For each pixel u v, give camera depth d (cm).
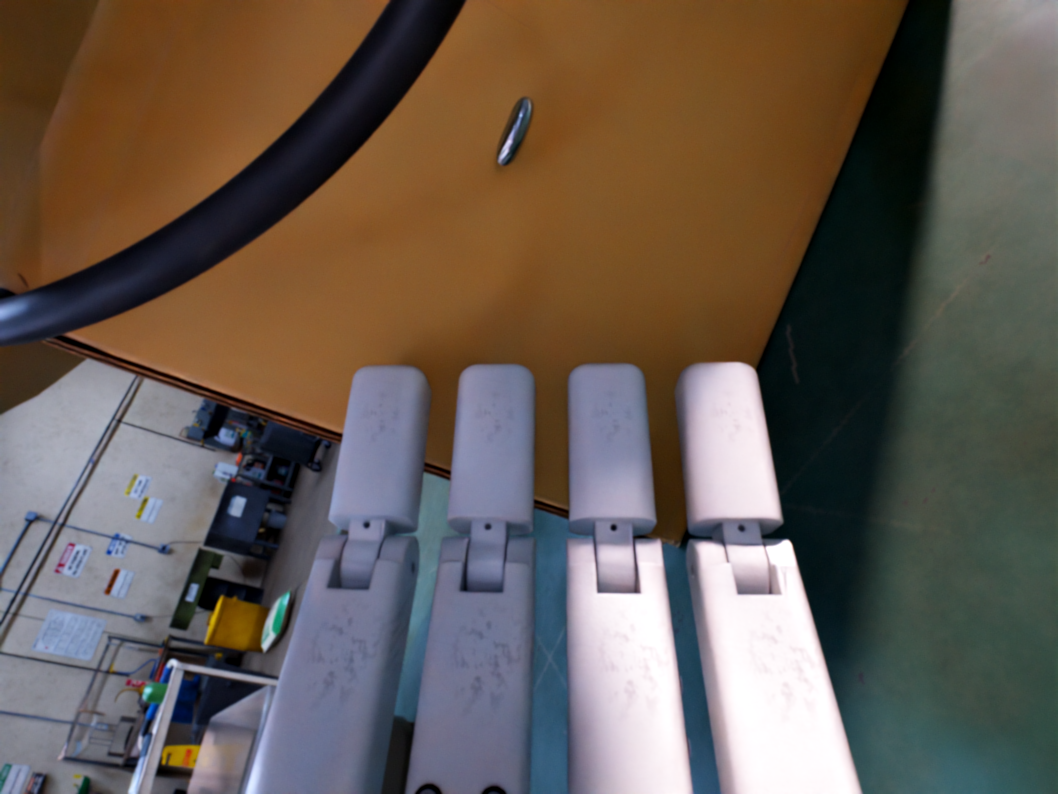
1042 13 12.4
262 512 783.5
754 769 7.0
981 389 11.0
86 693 643.9
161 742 217.5
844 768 6.9
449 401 13.4
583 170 13.5
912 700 10.2
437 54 12.0
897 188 14.3
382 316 12.6
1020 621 9.2
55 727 619.2
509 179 13.0
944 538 10.7
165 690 251.1
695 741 13.8
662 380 15.2
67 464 758.1
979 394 11.0
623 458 9.8
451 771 7.1
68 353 18.9
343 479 9.9
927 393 11.9
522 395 10.5
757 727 7.3
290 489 844.7
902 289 13.3
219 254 6.6
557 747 18.1
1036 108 11.9
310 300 12.0
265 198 6.3
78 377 821.3
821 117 15.5
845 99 15.6
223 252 6.6
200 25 10.5
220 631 545.2
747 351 16.0
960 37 14.2
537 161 13.1
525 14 12.5
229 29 10.7
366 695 7.8
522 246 13.3
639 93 13.7
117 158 10.4
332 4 11.2
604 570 9.1
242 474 819.9
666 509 15.9
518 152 12.9
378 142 11.9
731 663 7.8
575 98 13.2
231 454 880.0
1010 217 11.6
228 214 6.3
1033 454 9.9
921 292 12.8
